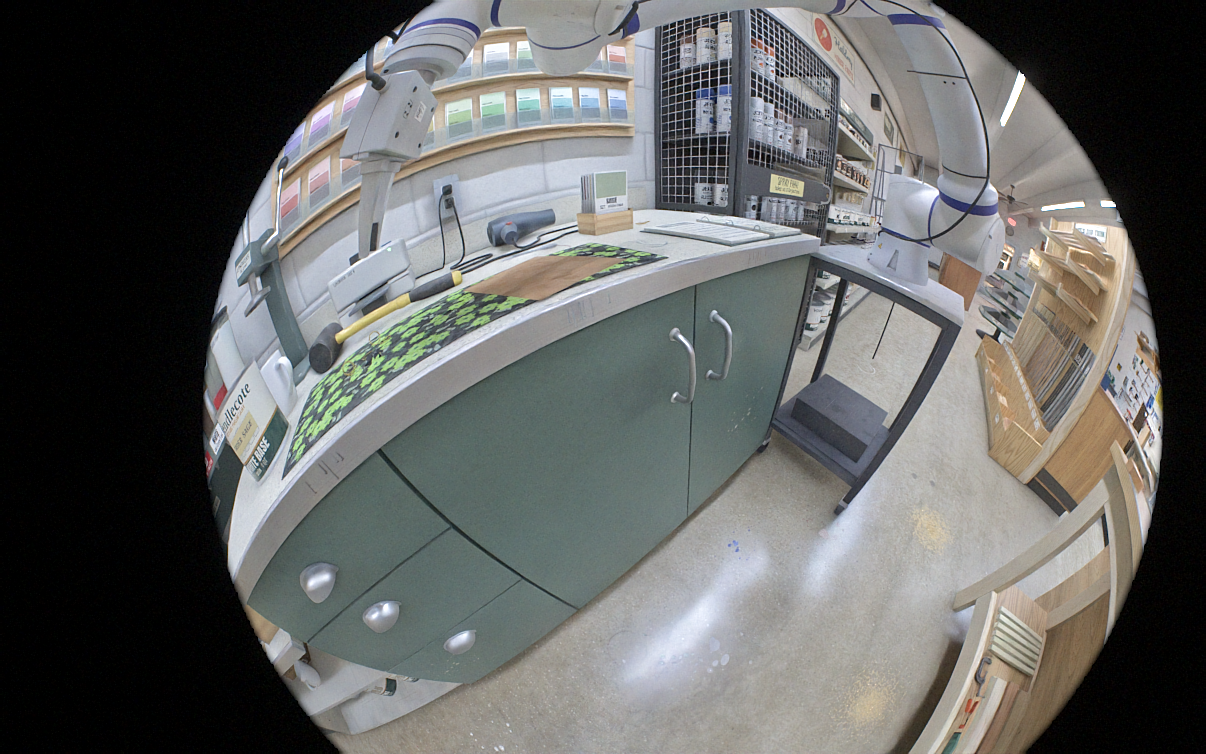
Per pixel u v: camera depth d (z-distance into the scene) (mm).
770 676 631
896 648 615
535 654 652
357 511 170
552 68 167
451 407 237
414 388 183
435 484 251
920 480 1117
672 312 414
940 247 457
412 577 252
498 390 273
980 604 502
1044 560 301
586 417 394
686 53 486
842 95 1227
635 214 814
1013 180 1469
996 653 305
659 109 679
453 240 544
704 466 815
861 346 1987
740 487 1143
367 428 154
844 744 398
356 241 317
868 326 2267
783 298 661
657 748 462
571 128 566
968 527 893
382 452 193
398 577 231
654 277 330
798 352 1868
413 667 273
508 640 508
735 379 682
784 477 1173
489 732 393
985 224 289
